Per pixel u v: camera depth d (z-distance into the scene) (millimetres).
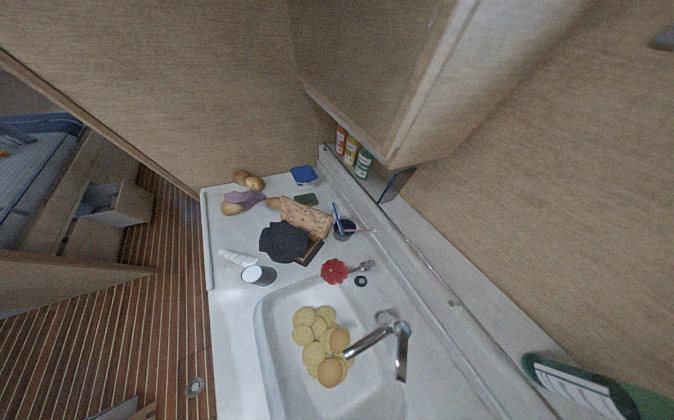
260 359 383
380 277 511
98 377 884
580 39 178
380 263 539
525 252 311
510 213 304
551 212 257
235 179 653
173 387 884
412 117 200
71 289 991
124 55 329
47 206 979
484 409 357
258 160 671
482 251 386
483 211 344
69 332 982
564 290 285
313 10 264
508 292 374
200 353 973
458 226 412
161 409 836
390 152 247
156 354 955
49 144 1192
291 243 458
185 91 409
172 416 825
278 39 389
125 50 325
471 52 152
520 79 210
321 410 409
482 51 155
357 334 509
